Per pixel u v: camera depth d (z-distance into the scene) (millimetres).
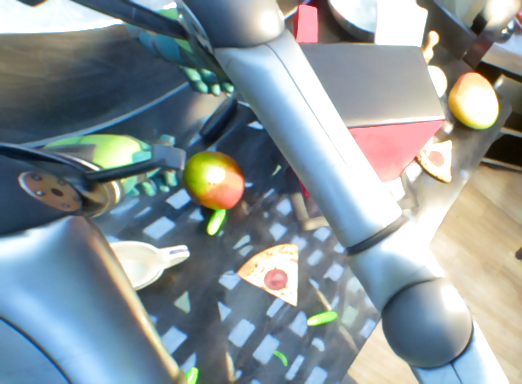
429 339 296
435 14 915
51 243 287
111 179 330
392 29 771
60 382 315
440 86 875
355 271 318
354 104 508
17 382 311
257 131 710
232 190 578
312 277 680
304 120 276
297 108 273
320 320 646
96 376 321
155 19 286
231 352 594
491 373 322
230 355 592
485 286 1872
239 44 263
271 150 712
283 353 627
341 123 300
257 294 634
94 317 309
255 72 263
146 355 342
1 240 280
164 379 357
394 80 547
